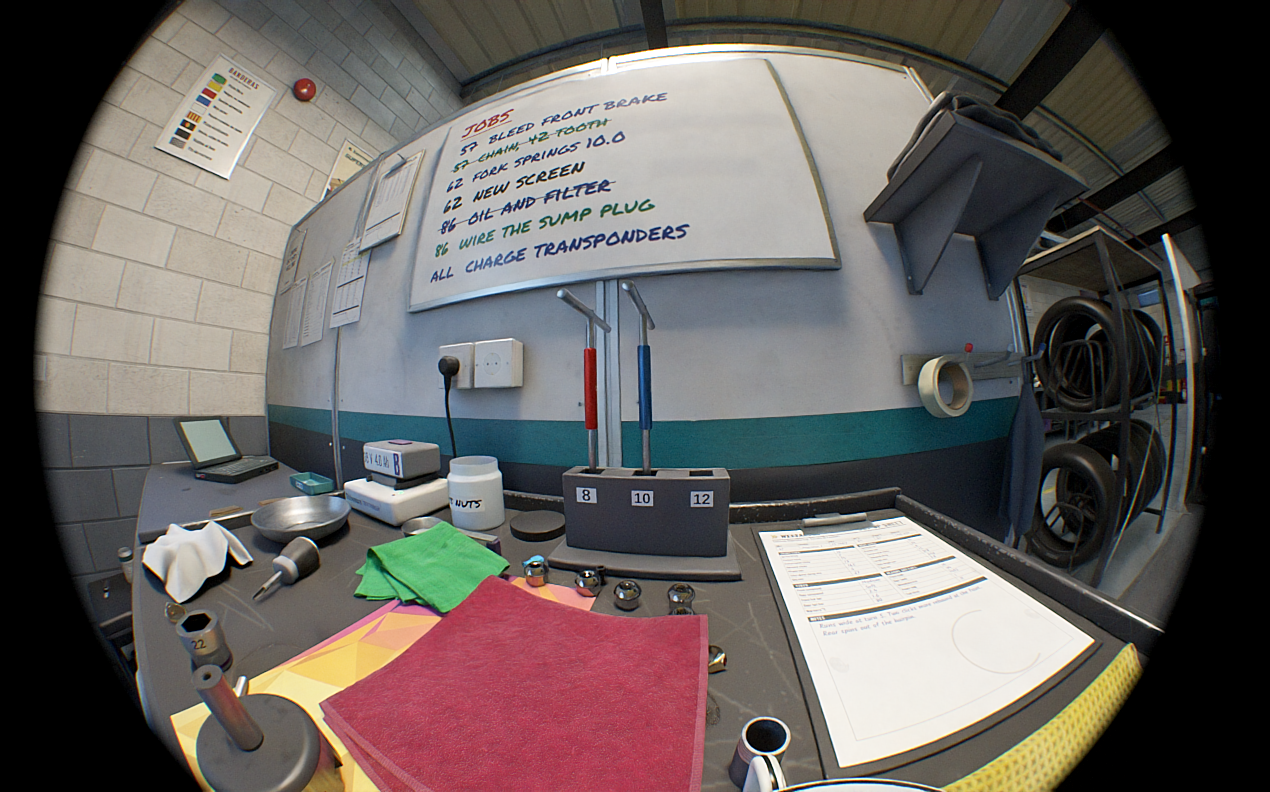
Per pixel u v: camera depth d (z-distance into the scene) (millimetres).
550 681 120
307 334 730
